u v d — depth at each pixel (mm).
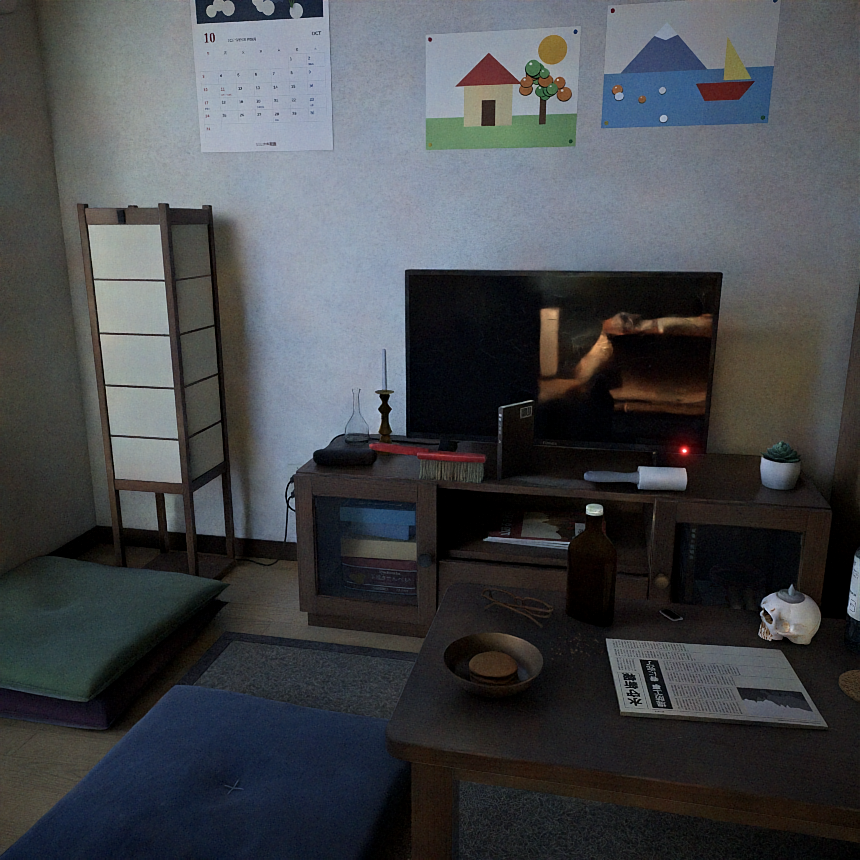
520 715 1121
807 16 1815
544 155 2009
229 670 1843
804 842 1337
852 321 1949
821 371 1993
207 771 1407
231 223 2234
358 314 2219
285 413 2343
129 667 1723
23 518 2256
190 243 2064
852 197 1884
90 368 2449
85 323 2414
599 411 1915
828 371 1989
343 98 2083
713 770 1010
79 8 2178
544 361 1914
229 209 2226
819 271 1938
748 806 976
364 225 2153
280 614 2120
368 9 2016
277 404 2341
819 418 2021
